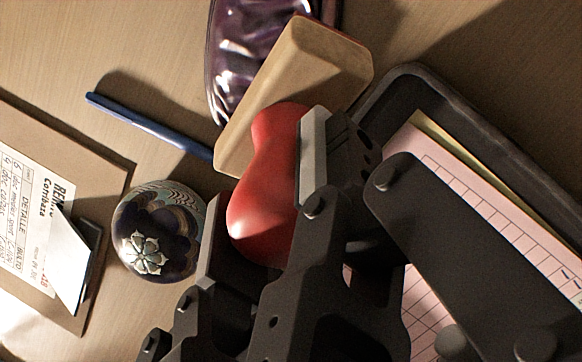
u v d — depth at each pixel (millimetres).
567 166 258
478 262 66
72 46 331
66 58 339
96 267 466
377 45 260
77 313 480
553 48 226
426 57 254
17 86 370
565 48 223
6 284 542
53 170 408
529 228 285
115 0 299
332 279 96
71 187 412
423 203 80
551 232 282
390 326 104
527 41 229
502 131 253
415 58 257
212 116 328
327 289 94
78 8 311
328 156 119
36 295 533
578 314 52
